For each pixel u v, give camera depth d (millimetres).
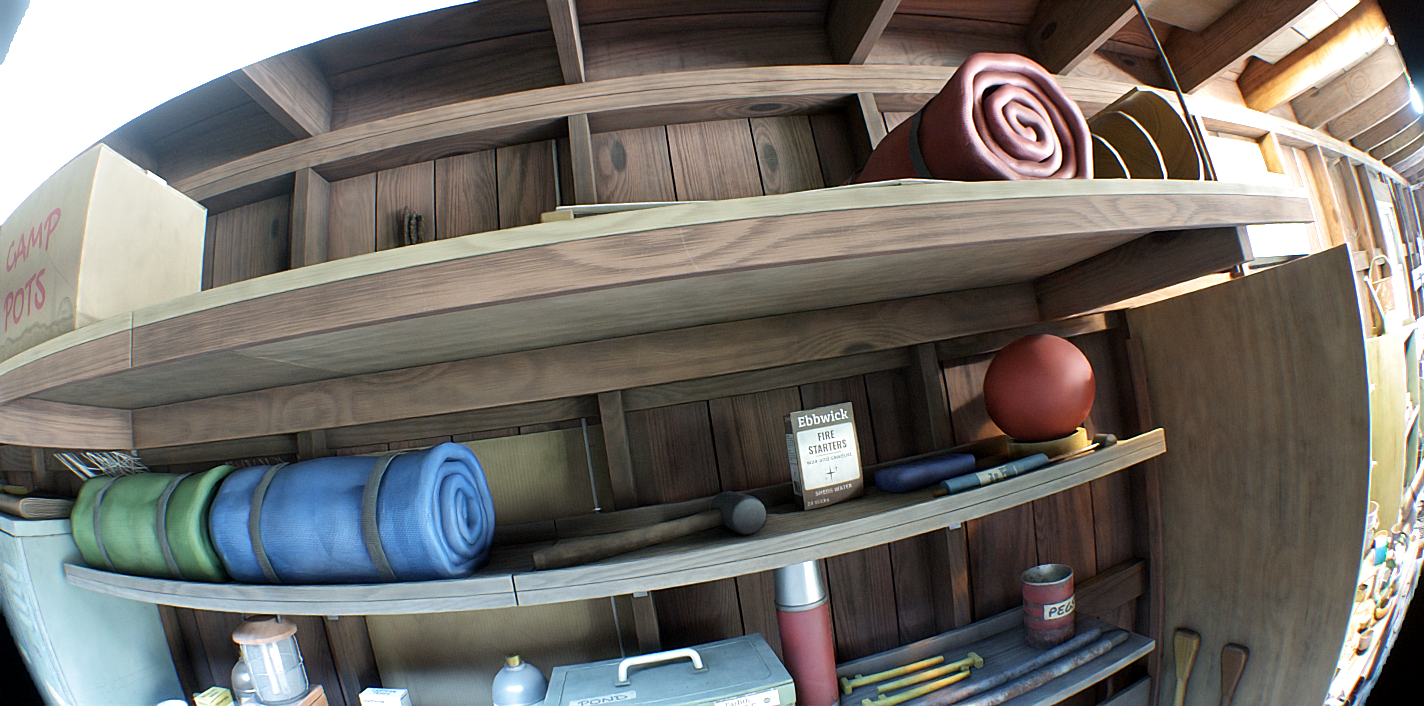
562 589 610
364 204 1071
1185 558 926
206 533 639
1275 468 693
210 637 884
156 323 388
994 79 574
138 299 528
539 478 1020
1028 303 1035
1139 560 1079
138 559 585
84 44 109
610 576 618
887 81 1124
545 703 699
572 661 972
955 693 752
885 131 1207
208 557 621
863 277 766
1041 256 795
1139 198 503
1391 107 896
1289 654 561
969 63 557
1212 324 849
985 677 803
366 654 906
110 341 377
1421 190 1629
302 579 638
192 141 1027
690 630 1010
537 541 908
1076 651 781
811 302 909
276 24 184
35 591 380
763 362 967
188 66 179
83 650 478
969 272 847
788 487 961
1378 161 1598
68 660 403
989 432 1125
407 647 941
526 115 1036
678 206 449
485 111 1031
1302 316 622
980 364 1145
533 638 972
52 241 395
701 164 1149
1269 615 652
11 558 349
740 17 1165
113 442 749
